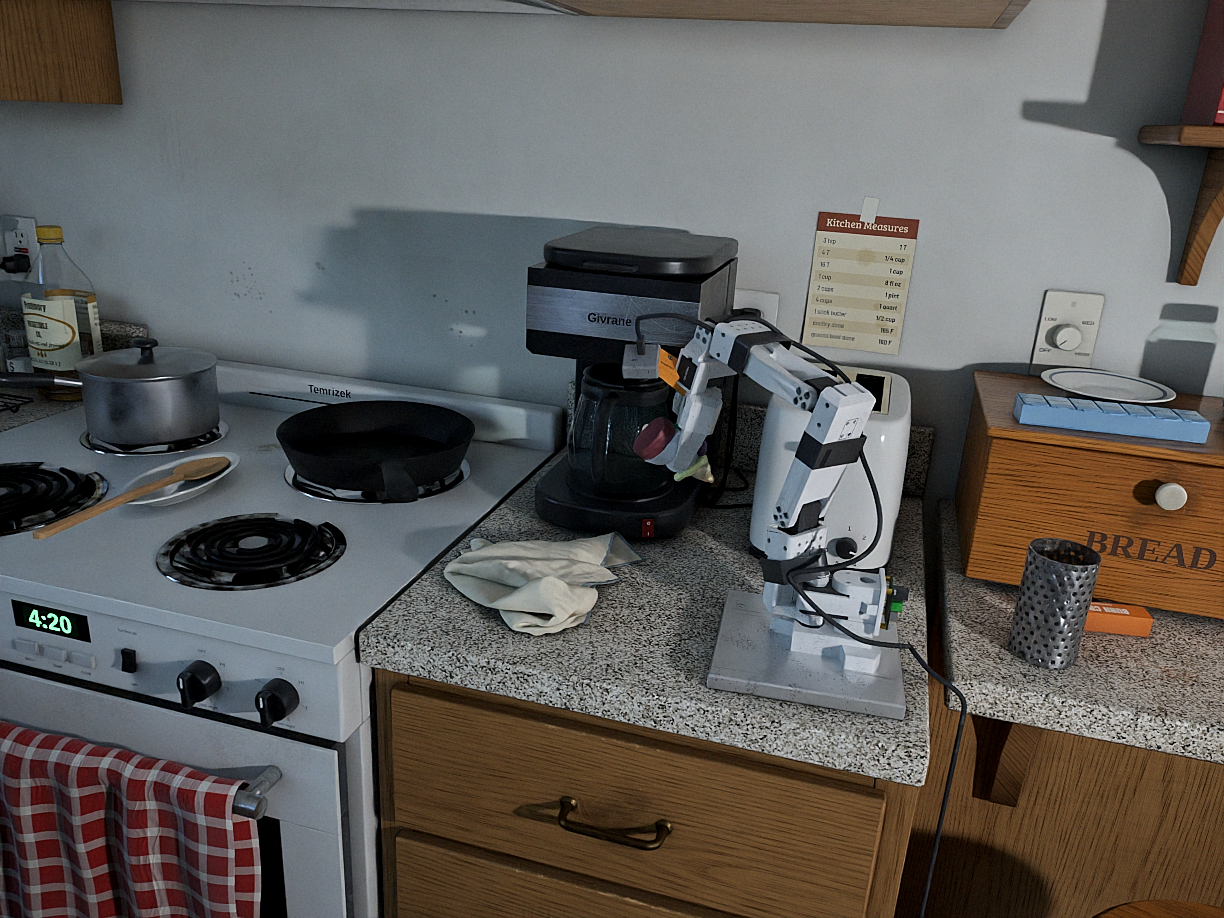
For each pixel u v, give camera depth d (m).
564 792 0.929
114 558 1.043
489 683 0.900
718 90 1.271
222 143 1.501
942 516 1.291
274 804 0.982
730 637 0.926
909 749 0.801
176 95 1.497
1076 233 1.205
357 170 1.452
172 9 1.453
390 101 1.402
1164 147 1.149
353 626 0.936
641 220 1.354
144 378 1.309
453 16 1.338
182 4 1.446
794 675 0.868
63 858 1.003
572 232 1.388
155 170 1.550
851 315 1.314
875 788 0.854
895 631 0.955
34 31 1.358
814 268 1.307
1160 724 0.865
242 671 0.952
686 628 0.967
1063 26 1.139
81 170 1.590
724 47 1.252
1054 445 1.026
